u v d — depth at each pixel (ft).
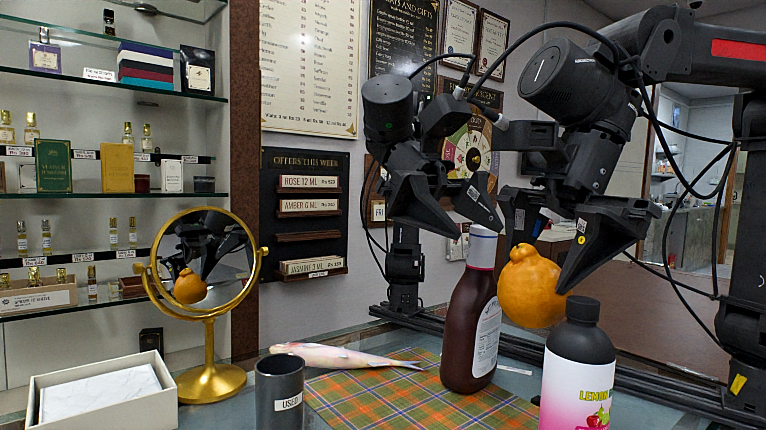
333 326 6.263
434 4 6.822
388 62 6.333
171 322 4.762
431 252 7.496
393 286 2.752
